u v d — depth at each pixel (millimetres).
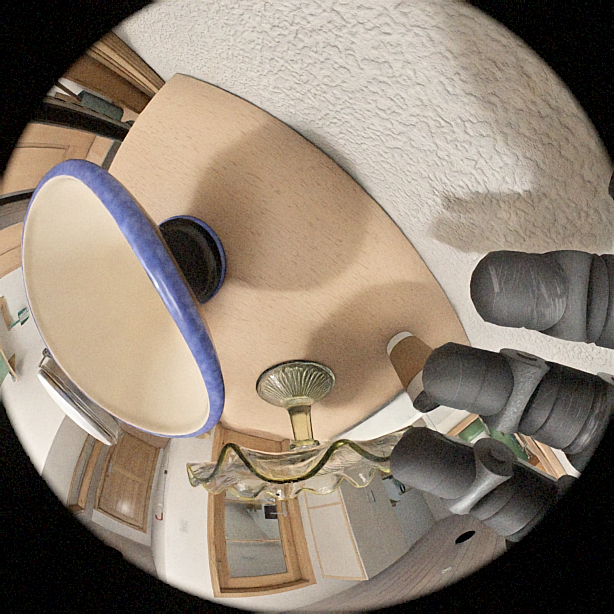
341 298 195
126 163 95
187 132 103
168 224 127
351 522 727
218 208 140
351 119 76
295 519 899
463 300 185
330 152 134
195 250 126
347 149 112
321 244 169
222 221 145
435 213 104
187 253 94
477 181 51
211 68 60
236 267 164
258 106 110
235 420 266
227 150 120
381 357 248
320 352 222
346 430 344
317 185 146
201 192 131
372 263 185
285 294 183
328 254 174
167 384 85
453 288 187
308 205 153
